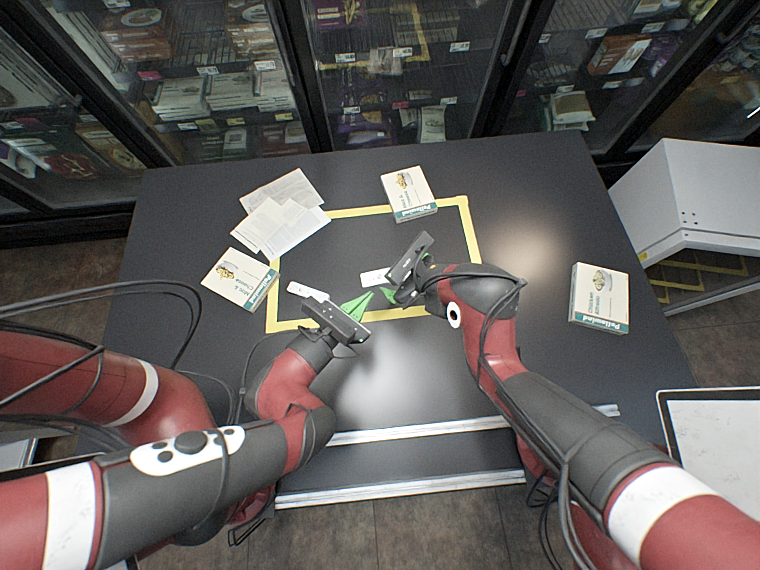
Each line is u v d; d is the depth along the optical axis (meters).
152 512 0.262
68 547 0.222
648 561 0.220
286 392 0.499
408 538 1.382
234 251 1.058
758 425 0.350
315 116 1.214
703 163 1.057
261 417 0.511
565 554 1.347
